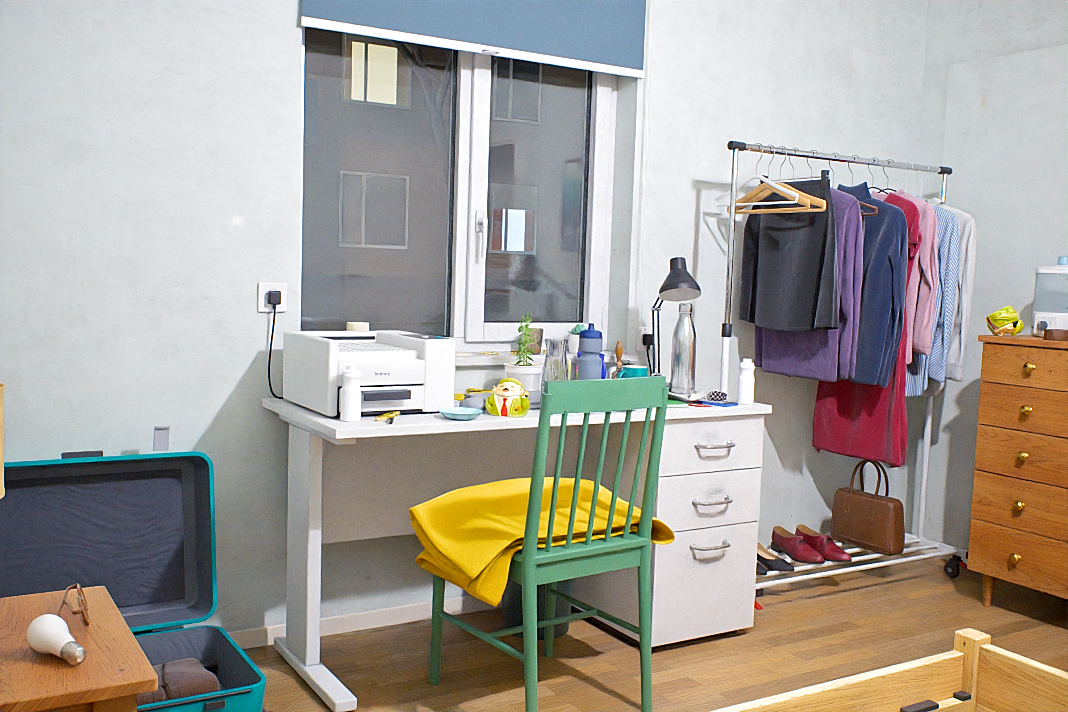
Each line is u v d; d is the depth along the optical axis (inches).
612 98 144.52
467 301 134.90
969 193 163.04
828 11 157.80
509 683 111.61
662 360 147.30
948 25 165.84
